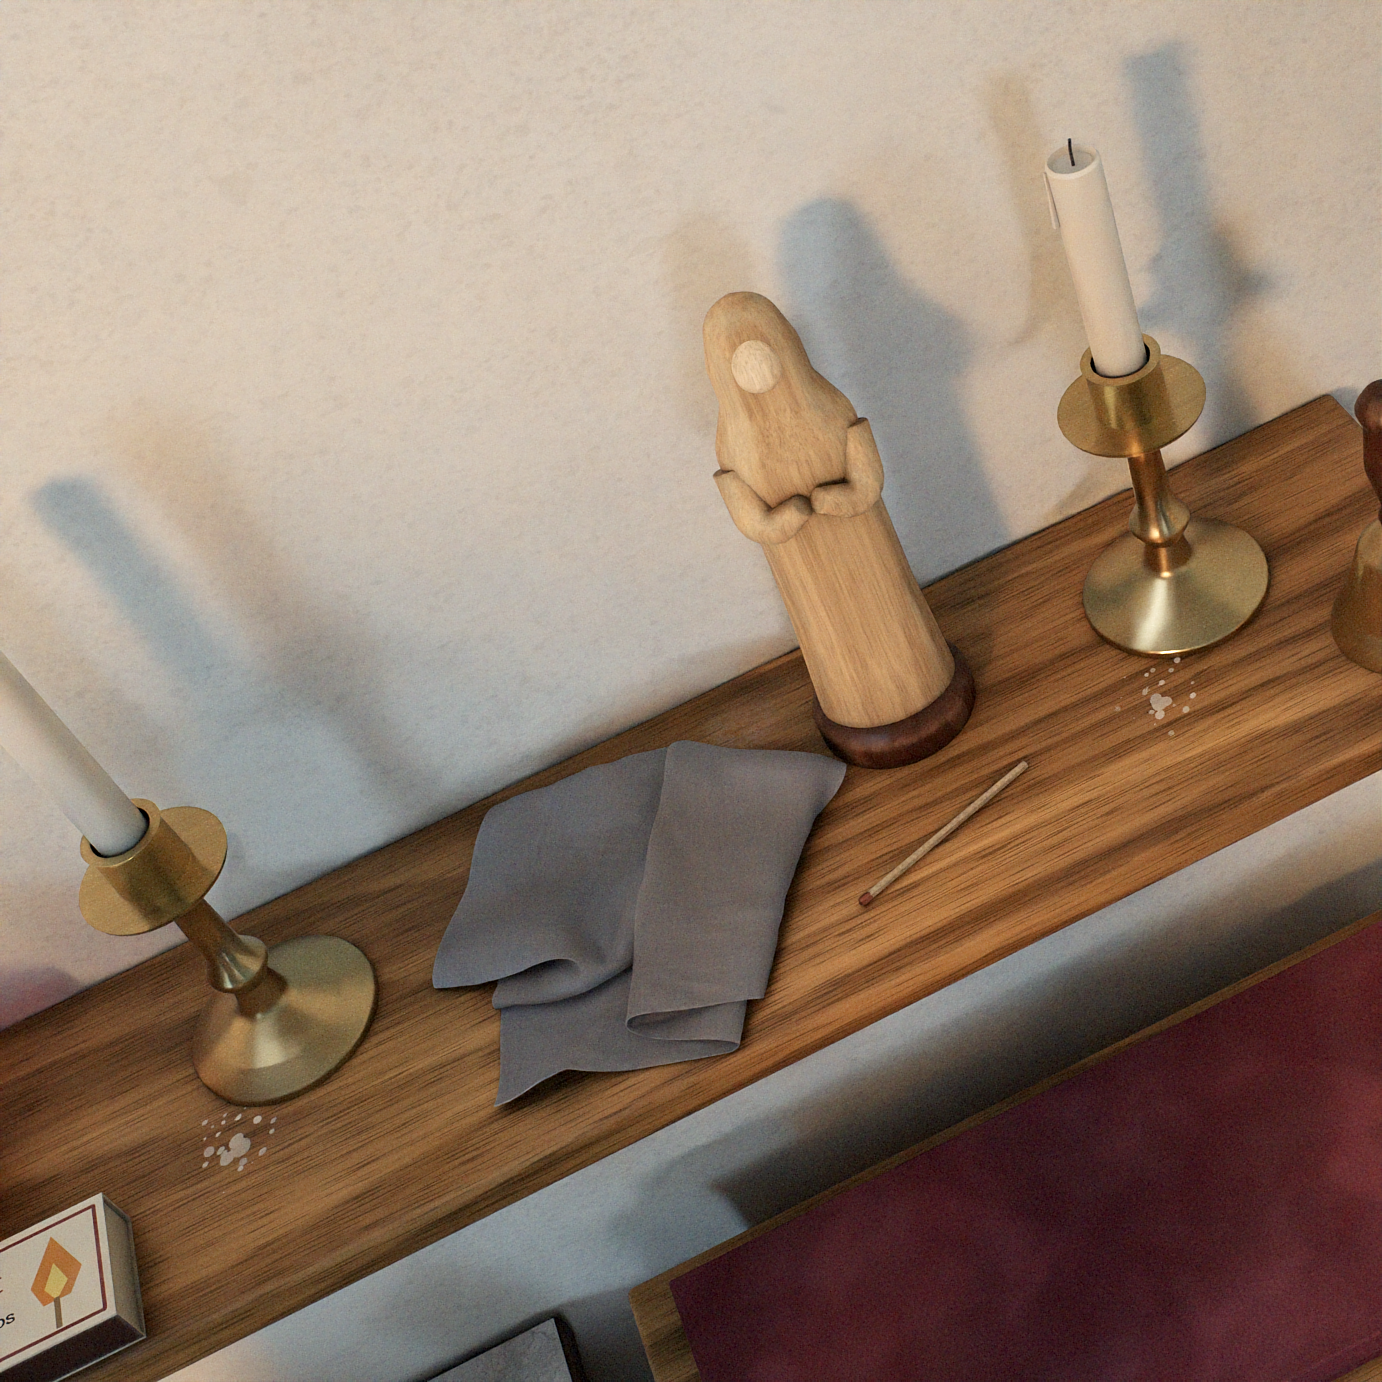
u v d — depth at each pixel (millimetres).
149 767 879
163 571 822
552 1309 1238
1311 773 852
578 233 796
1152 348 837
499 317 806
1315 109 890
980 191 853
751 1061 831
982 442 938
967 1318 1073
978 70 817
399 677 898
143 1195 855
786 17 772
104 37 686
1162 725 886
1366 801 1223
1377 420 797
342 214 756
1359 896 1283
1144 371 829
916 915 852
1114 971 1236
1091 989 1239
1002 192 857
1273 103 880
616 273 813
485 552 874
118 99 700
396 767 930
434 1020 878
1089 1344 1048
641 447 870
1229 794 853
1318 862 1244
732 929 852
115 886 803
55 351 748
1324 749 856
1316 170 912
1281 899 1254
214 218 739
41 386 754
